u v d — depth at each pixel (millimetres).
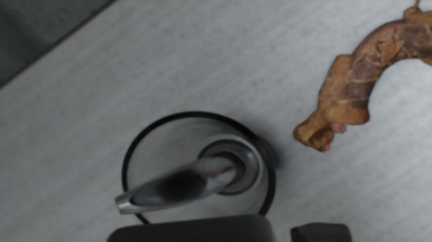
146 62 416
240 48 406
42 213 434
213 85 410
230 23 406
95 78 423
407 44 373
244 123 408
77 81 425
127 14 417
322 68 398
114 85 421
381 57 377
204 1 408
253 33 404
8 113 434
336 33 395
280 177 406
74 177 429
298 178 404
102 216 427
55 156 430
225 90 409
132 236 145
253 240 136
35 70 429
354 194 398
